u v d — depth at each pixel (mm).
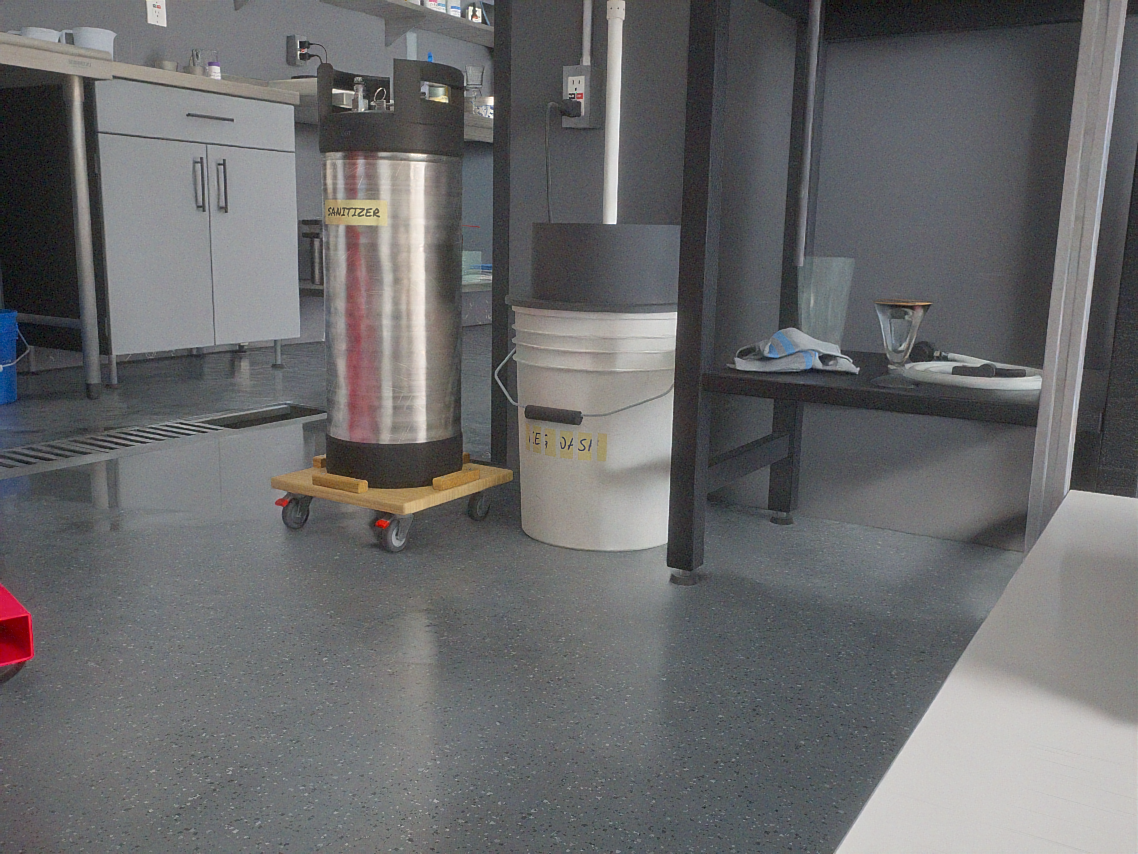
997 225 1611
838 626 1327
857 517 1793
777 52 1750
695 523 1446
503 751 991
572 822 876
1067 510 1015
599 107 1927
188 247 3161
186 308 3180
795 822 884
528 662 1194
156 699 1084
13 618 1012
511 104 2039
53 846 830
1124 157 1510
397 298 1575
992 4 1510
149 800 897
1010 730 559
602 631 1292
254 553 1566
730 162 1821
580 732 1032
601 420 1563
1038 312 1598
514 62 2022
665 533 1650
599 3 1909
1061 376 1066
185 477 2020
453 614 1337
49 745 987
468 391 3156
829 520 1819
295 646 1226
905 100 1655
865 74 1681
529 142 2030
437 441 1646
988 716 574
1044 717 575
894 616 1367
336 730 1025
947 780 506
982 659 651
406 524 1589
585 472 1584
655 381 1569
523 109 2026
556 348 1557
